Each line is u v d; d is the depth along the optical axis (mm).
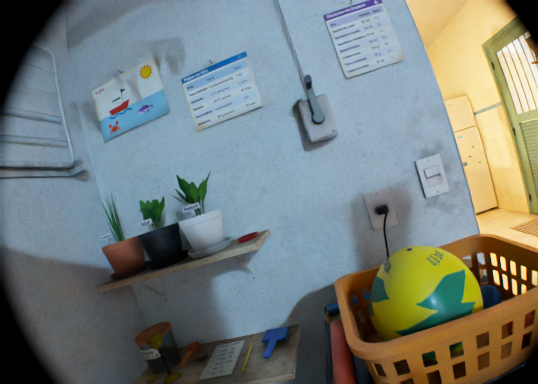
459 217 763
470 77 3231
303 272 843
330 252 826
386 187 777
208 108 835
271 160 828
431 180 756
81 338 673
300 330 843
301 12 777
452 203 763
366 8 744
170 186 883
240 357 762
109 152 907
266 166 832
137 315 918
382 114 771
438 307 382
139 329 903
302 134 808
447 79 3799
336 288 581
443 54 3651
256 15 797
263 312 874
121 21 862
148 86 859
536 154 2502
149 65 853
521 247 452
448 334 331
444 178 750
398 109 763
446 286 403
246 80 812
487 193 3471
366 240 808
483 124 3299
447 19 3093
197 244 735
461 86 3508
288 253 845
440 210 769
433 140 756
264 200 842
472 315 334
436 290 395
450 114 3460
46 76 783
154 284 924
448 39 3383
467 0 2640
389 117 769
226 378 677
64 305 659
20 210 609
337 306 725
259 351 766
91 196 881
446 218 769
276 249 850
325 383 866
